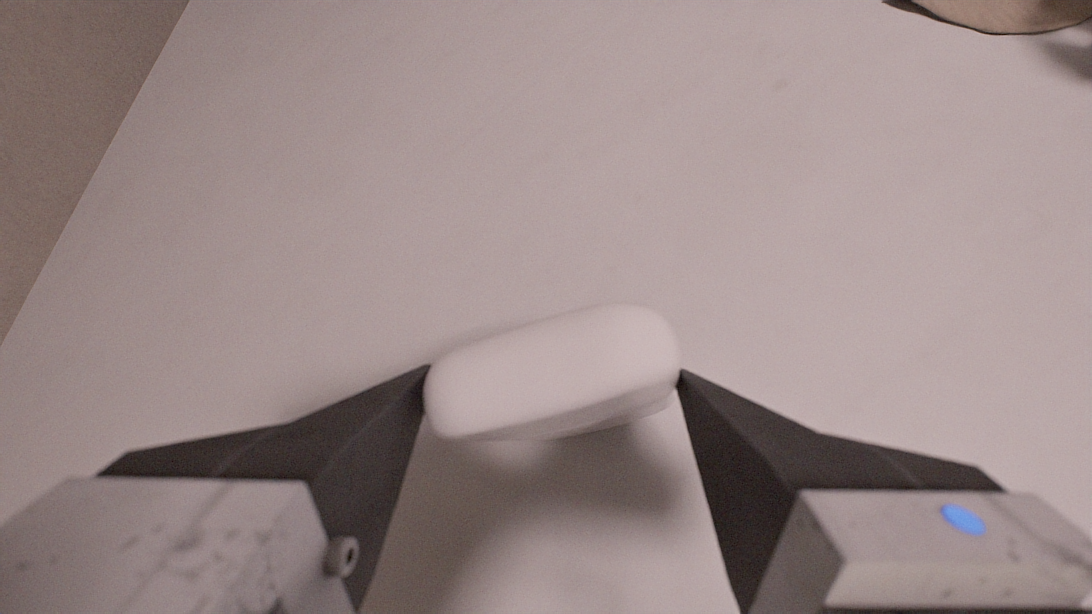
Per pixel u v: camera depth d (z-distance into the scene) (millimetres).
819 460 70
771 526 68
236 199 323
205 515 55
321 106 329
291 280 278
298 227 293
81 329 329
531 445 198
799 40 225
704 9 250
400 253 258
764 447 74
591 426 153
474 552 190
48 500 56
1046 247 164
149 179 369
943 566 51
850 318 176
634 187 226
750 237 199
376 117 306
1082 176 168
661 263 208
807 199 197
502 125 267
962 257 171
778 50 227
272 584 53
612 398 94
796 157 205
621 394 93
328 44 354
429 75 303
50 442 298
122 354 305
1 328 636
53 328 341
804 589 59
